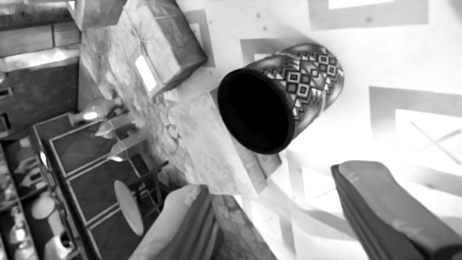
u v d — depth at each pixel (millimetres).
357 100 250
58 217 3626
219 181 339
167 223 61
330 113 273
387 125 236
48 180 2380
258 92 269
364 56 235
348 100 256
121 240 2255
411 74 213
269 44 307
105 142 2801
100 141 2784
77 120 2529
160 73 400
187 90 461
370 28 226
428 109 210
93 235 2210
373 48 228
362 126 252
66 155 2562
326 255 326
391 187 54
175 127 2110
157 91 428
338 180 65
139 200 2183
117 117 2631
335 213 301
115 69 2745
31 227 3446
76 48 3467
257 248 1710
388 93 229
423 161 222
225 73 377
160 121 2276
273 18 294
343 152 274
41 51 3151
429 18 196
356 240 290
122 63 2566
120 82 2736
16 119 3757
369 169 62
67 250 3223
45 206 3633
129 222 2231
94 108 2607
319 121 285
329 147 284
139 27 408
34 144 3857
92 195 2408
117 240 2244
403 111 224
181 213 65
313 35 265
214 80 399
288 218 359
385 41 220
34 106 3794
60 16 3299
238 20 333
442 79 199
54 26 2949
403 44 212
